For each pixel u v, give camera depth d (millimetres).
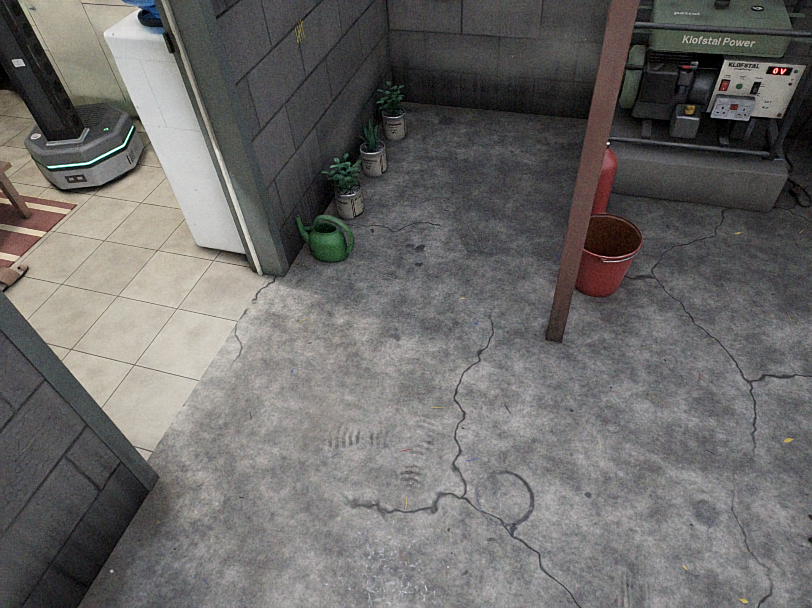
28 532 1390
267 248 2347
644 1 2666
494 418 1924
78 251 2666
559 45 2923
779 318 2135
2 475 1291
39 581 1451
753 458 1770
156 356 2203
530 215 2633
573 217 1698
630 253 2064
